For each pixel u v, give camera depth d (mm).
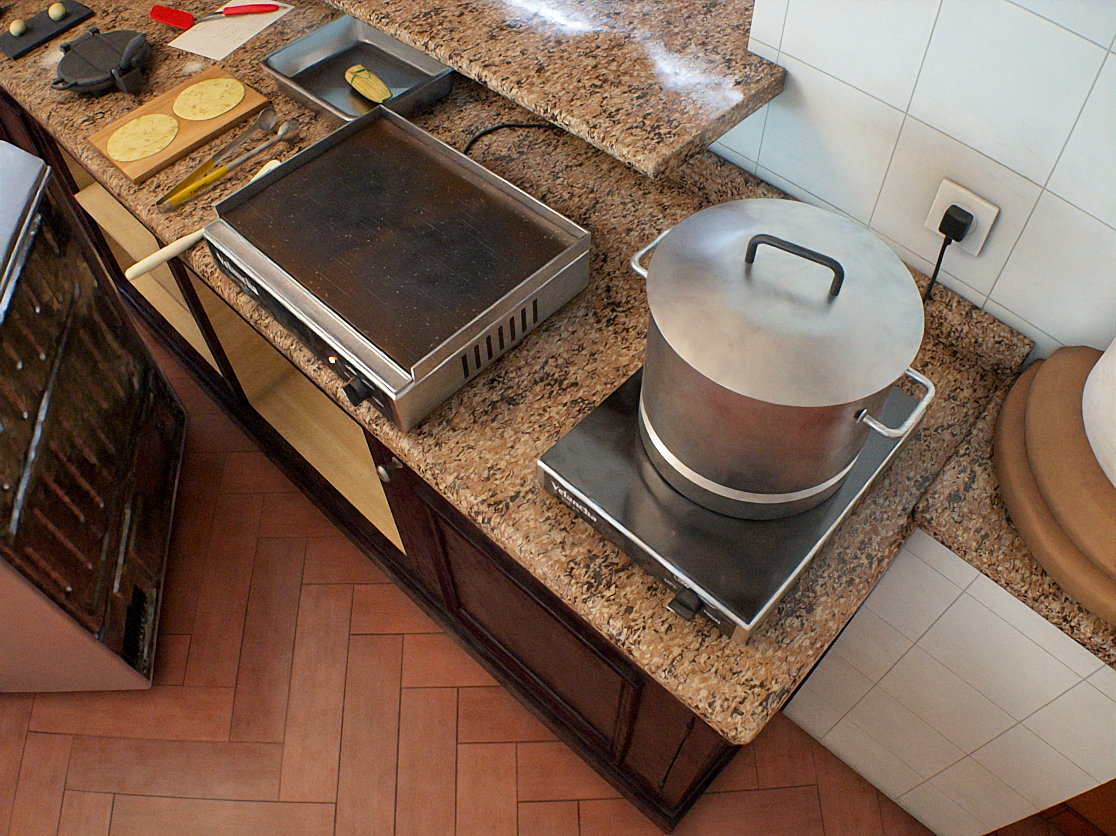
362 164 1314
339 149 1337
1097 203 940
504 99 1565
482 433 1140
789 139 1228
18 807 1655
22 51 1725
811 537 972
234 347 1977
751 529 979
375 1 1260
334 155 1328
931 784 1520
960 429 1140
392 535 1922
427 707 1817
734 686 944
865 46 1040
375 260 1192
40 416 1473
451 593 1659
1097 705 1041
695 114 1083
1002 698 1192
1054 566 977
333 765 1741
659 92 1111
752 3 1252
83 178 2114
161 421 2104
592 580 1020
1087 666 1013
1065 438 985
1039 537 988
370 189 1279
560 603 1225
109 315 1827
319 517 2083
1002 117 965
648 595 1008
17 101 1687
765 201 941
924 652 1269
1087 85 861
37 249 1481
